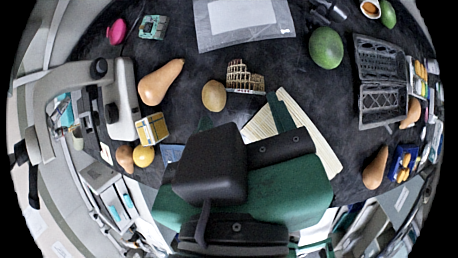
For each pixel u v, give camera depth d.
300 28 0.203
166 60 0.283
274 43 0.225
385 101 0.170
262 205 0.052
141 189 0.626
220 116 0.285
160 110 0.318
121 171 0.448
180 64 0.257
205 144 0.067
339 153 0.238
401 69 0.121
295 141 0.070
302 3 0.185
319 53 0.155
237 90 0.247
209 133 0.073
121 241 0.805
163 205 0.073
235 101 0.270
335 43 0.134
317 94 0.227
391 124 0.172
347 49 0.183
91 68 0.188
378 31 0.131
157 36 0.254
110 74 0.257
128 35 0.281
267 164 0.069
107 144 0.435
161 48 0.278
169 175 0.095
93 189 0.425
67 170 0.460
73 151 0.541
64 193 0.382
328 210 0.422
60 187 0.359
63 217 0.292
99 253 0.482
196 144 0.070
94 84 0.222
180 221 0.063
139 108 0.323
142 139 0.280
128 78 0.283
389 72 0.146
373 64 0.164
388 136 0.182
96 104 0.394
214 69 0.264
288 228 0.058
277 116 0.114
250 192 0.060
